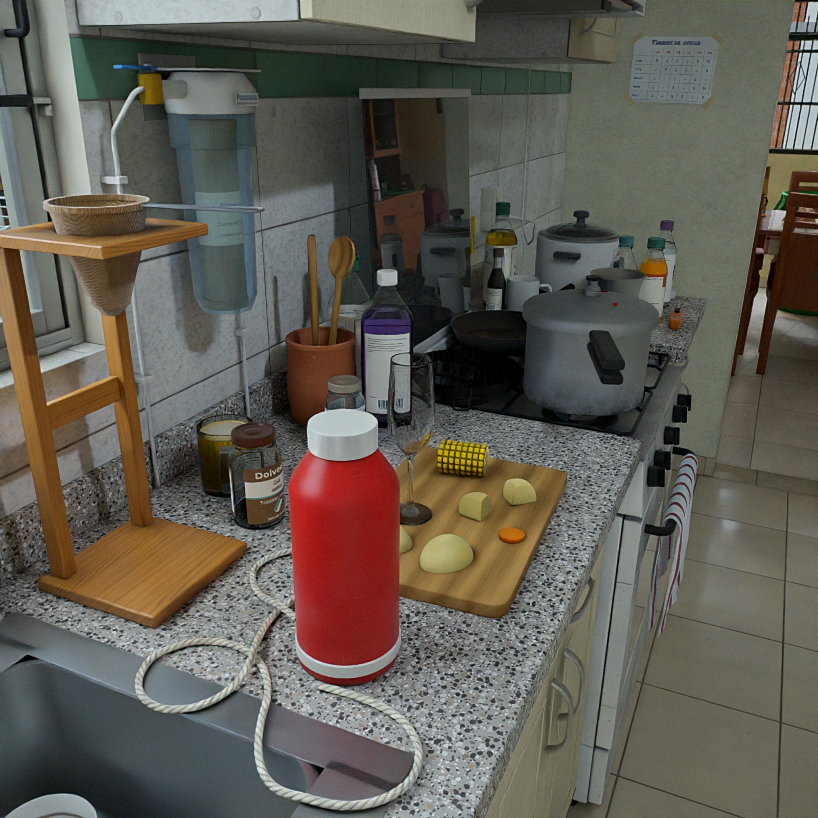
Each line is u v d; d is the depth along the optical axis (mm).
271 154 1292
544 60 1905
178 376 1172
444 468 1141
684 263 2957
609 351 1219
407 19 978
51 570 907
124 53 979
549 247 2087
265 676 772
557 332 1357
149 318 1097
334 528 701
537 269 2154
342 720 730
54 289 1004
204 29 949
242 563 967
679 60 2729
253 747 705
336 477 698
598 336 1292
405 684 774
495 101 2204
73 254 722
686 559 2627
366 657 760
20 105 900
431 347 1735
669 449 1697
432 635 844
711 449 3157
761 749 1874
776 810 1717
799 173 4976
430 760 687
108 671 784
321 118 1410
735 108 2716
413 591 897
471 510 1034
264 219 1304
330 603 732
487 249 2029
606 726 1583
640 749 1870
